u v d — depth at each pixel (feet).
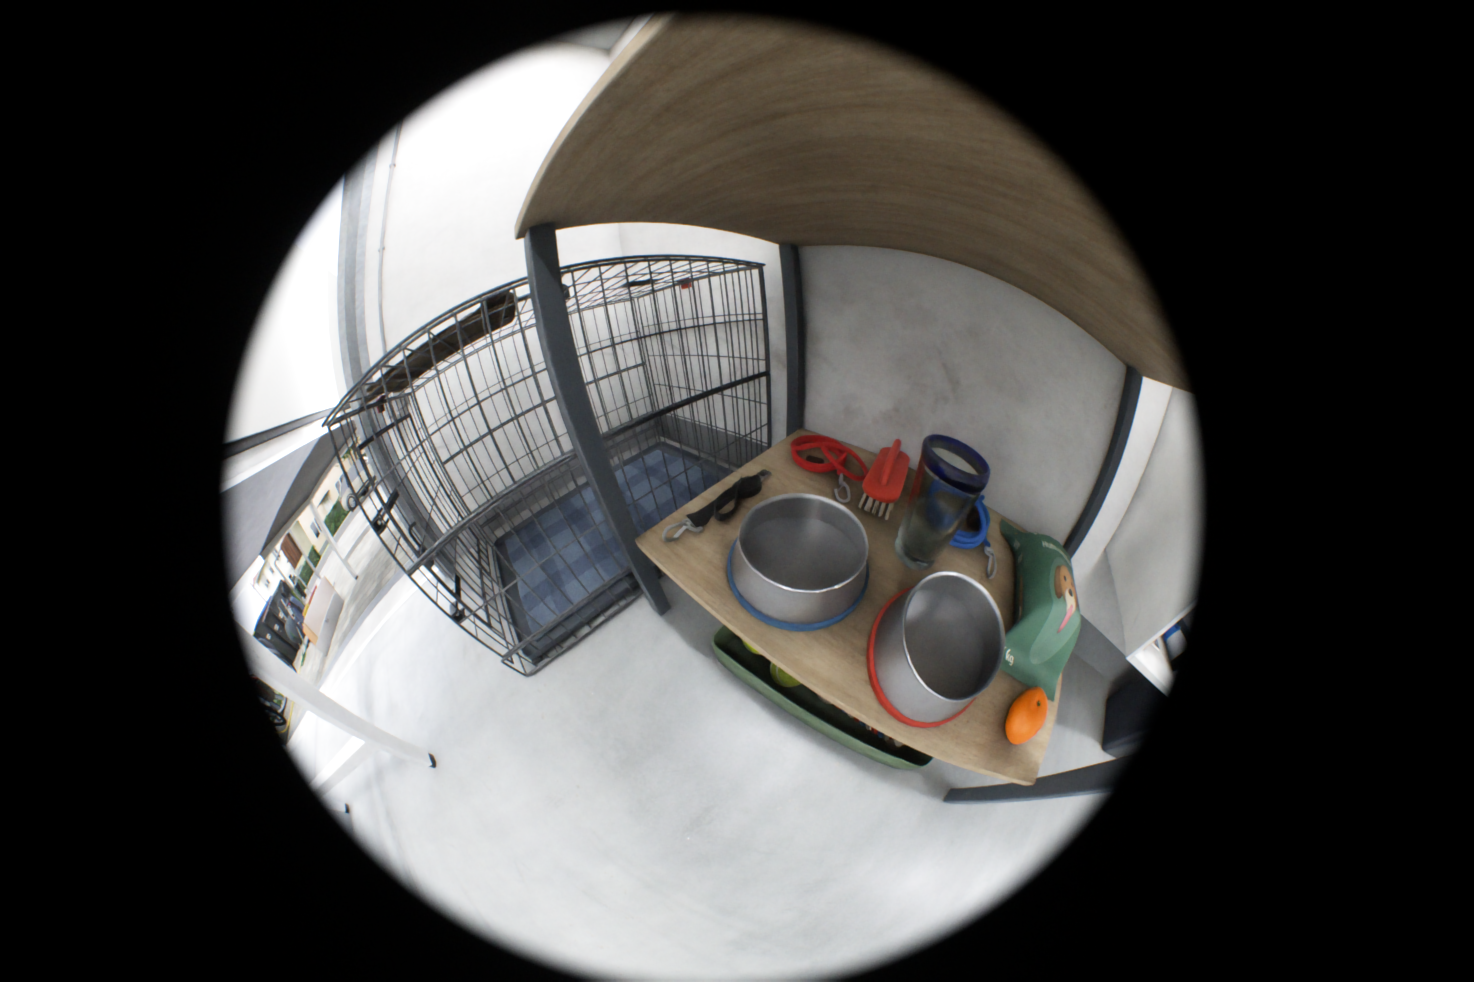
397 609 1.481
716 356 2.073
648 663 1.408
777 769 0.845
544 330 0.600
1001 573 0.722
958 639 0.594
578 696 1.217
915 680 0.465
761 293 1.440
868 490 1.116
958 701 0.343
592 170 0.184
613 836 0.467
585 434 0.870
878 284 0.977
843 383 1.565
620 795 0.727
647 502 2.475
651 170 0.255
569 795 0.656
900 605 0.679
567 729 1.030
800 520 1.183
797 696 1.148
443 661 1.190
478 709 0.968
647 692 1.262
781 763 0.870
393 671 0.796
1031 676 0.279
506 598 1.680
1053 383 0.376
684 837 0.520
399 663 0.926
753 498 1.368
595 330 2.503
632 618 1.661
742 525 0.979
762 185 0.377
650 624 1.620
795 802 0.659
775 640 0.799
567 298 1.278
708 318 2.031
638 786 0.790
